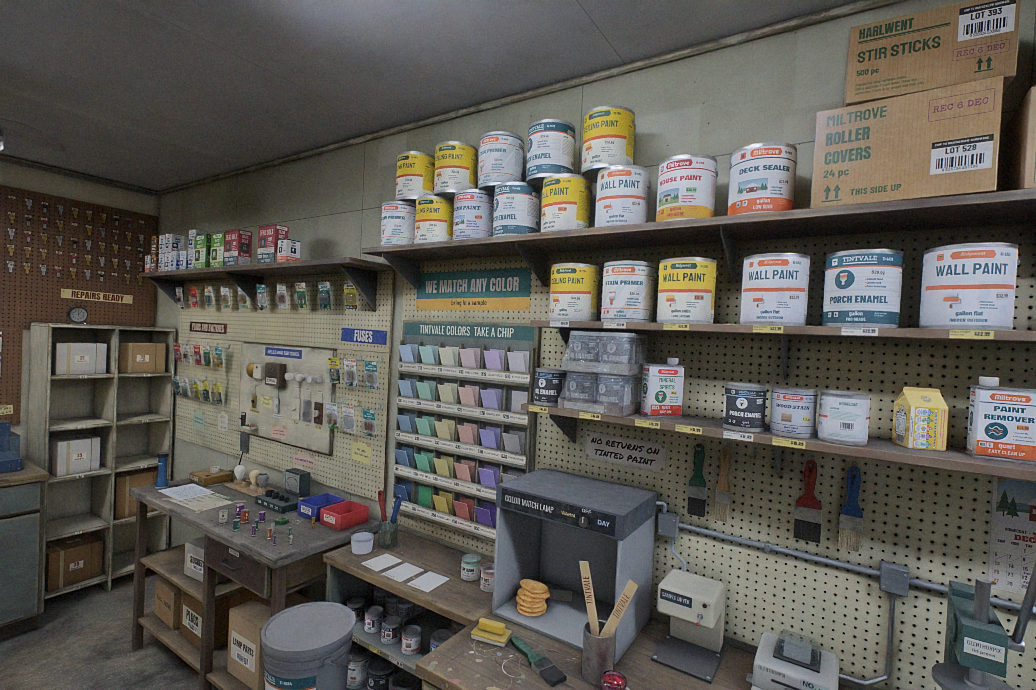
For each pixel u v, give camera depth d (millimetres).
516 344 1985
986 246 1111
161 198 3804
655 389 1536
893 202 1155
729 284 1580
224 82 2052
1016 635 1013
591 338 1600
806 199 1477
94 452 3309
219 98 2198
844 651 1407
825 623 1432
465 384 2125
